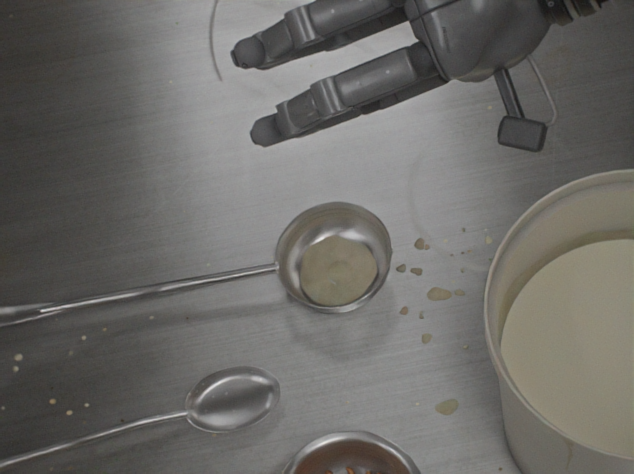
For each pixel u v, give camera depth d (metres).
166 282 1.390
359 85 1.035
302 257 1.415
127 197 1.455
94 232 1.442
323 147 1.468
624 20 1.509
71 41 1.528
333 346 1.385
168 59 1.515
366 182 1.450
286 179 1.456
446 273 1.409
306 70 1.503
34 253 1.436
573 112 1.471
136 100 1.498
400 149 1.463
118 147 1.477
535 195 1.437
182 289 1.388
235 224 1.439
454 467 1.335
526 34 1.035
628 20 1.509
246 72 1.505
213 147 1.473
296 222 1.402
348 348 1.384
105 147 1.478
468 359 1.375
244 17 1.530
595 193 1.238
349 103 1.039
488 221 1.429
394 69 1.028
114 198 1.455
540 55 1.498
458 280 1.406
